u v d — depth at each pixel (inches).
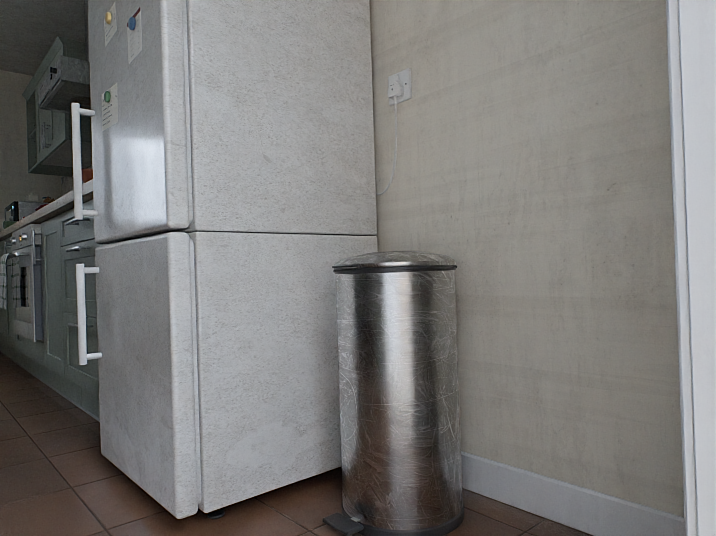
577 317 44.57
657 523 39.58
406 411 43.53
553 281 46.16
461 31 53.14
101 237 60.52
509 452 49.91
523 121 48.06
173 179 45.58
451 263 46.18
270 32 52.44
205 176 47.53
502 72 49.62
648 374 40.40
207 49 47.97
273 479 51.35
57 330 94.71
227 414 48.34
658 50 39.39
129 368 53.87
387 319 43.68
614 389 42.36
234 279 49.16
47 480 59.37
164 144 45.52
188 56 47.31
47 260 100.07
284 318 52.66
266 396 51.08
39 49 162.12
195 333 47.02
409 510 43.48
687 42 19.64
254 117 51.00
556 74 45.55
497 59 50.01
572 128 44.56
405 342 43.57
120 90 54.20
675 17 20.13
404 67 59.24
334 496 52.68
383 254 45.37
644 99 40.20
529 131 47.62
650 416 40.35
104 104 58.51
